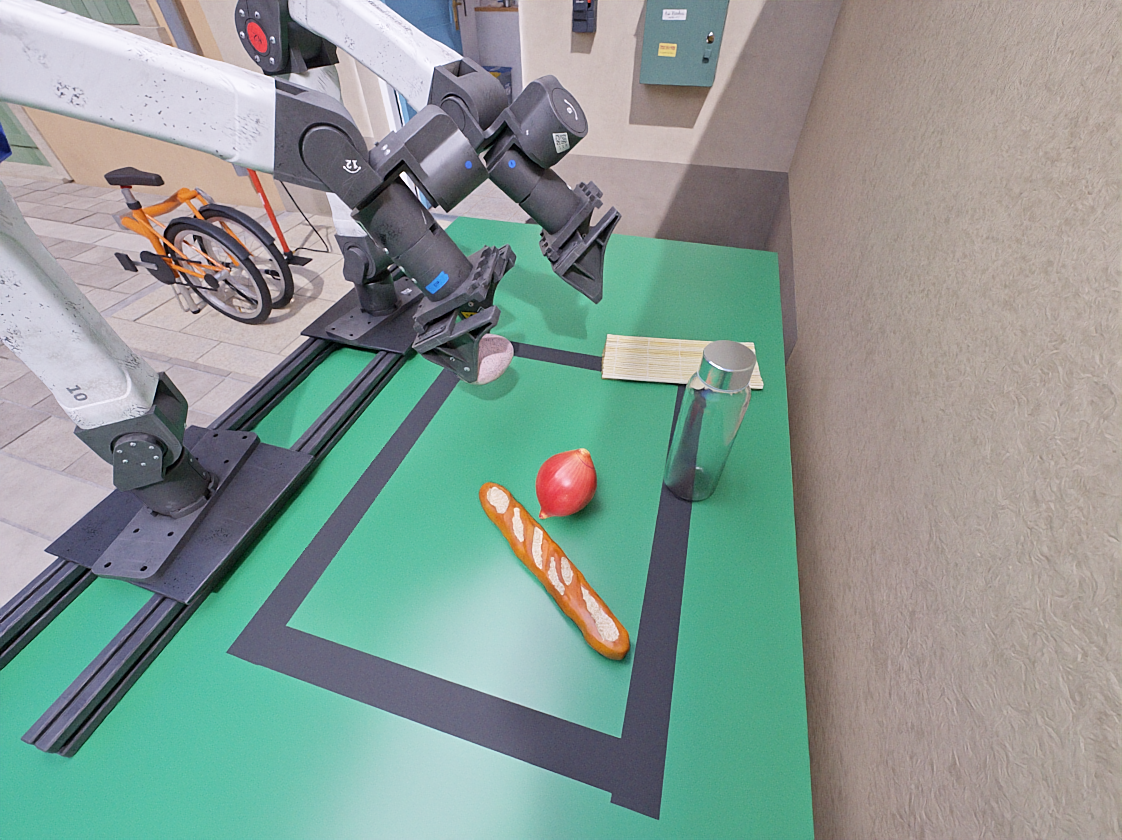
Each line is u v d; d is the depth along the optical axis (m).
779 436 0.639
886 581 0.555
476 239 1.092
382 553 0.524
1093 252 0.365
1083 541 0.320
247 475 0.560
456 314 0.471
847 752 0.555
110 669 0.414
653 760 0.386
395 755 0.392
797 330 1.292
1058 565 0.335
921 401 0.569
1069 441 0.349
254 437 0.590
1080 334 0.360
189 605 0.473
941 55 0.740
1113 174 0.363
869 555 0.610
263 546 0.533
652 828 0.356
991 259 0.494
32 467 1.674
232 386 1.967
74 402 0.394
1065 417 0.357
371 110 2.660
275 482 0.551
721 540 0.529
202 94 0.306
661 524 0.544
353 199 0.370
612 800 0.369
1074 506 0.333
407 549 0.527
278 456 0.580
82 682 0.407
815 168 1.555
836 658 0.636
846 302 0.932
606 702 0.417
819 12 1.800
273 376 0.703
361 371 0.705
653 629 0.461
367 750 0.394
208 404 1.890
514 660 0.443
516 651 0.448
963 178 0.588
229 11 2.496
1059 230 0.406
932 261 0.620
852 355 0.833
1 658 0.441
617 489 0.581
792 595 0.483
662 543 0.527
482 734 0.401
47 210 3.402
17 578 1.372
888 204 0.824
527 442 0.639
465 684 0.429
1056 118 0.442
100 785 0.380
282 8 0.489
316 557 0.522
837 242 1.093
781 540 0.528
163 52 0.297
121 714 0.416
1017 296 0.441
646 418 0.668
